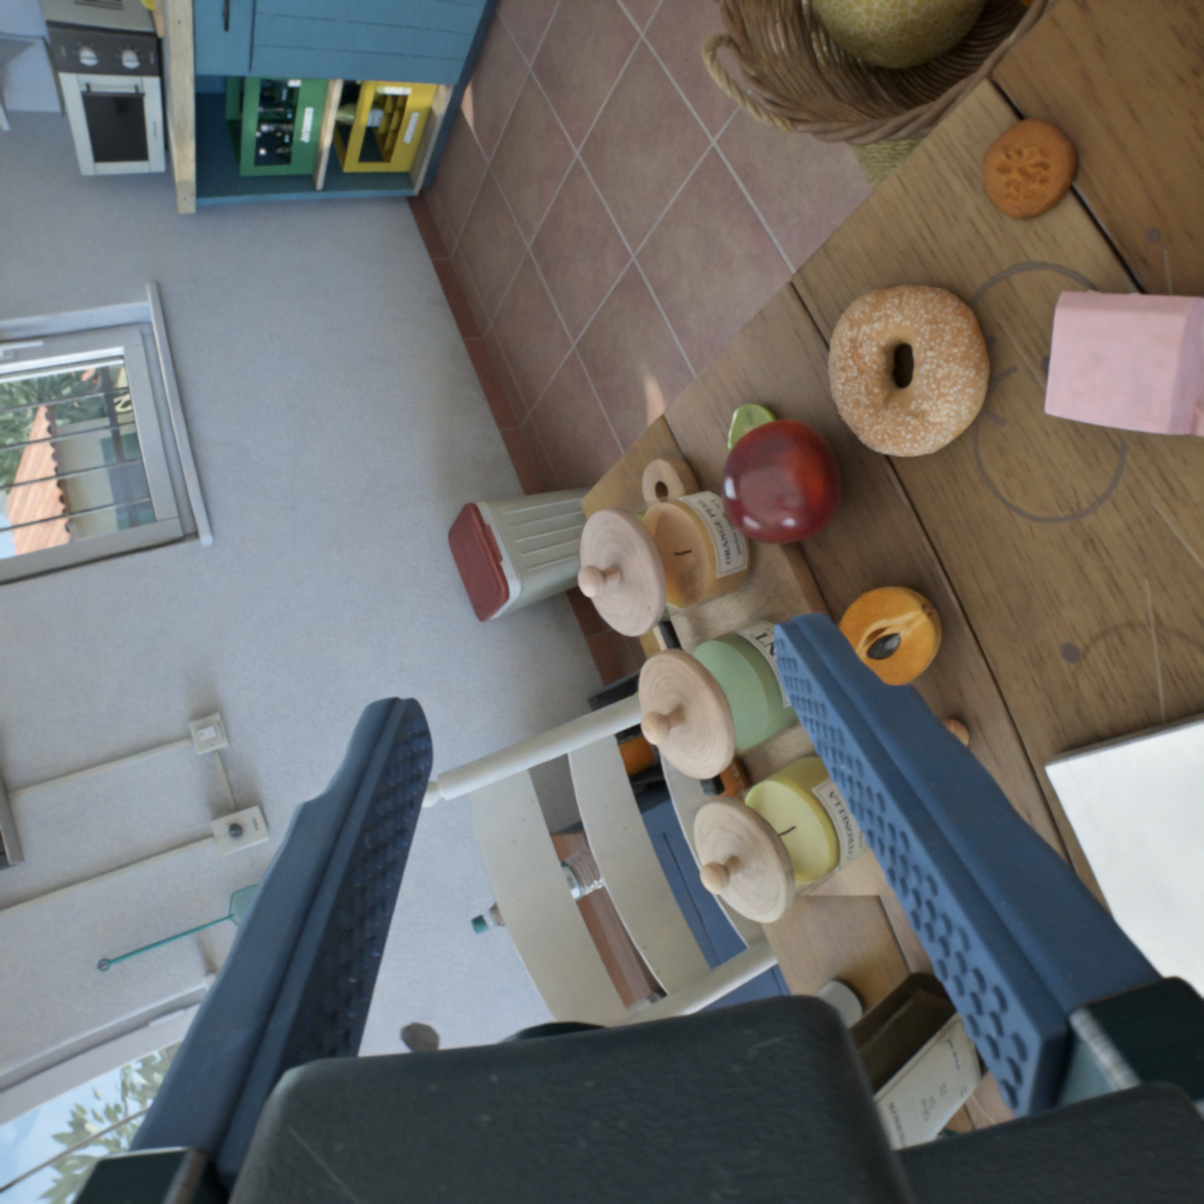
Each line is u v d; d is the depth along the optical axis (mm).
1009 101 276
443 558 2044
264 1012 73
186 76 1584
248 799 1596
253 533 1827
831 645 129
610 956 1642
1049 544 315
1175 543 266
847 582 425
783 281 1317
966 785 87
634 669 2109
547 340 2060
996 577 342
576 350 1952
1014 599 336
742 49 534
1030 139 265
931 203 317
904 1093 347
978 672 363
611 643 2178
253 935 86
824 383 402
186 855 1488
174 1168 54
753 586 472
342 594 1879
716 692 395
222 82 2135
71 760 1444
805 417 421
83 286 1828
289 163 2145
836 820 407
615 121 1573
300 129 1995
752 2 537
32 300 1746
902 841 85
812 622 139
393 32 1736
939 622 358
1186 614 268
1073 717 322
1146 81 229
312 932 86
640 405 1780
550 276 1964
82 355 1834
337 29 1658
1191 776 265
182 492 1856
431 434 2170
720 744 398
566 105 1705
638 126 1516
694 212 1455
